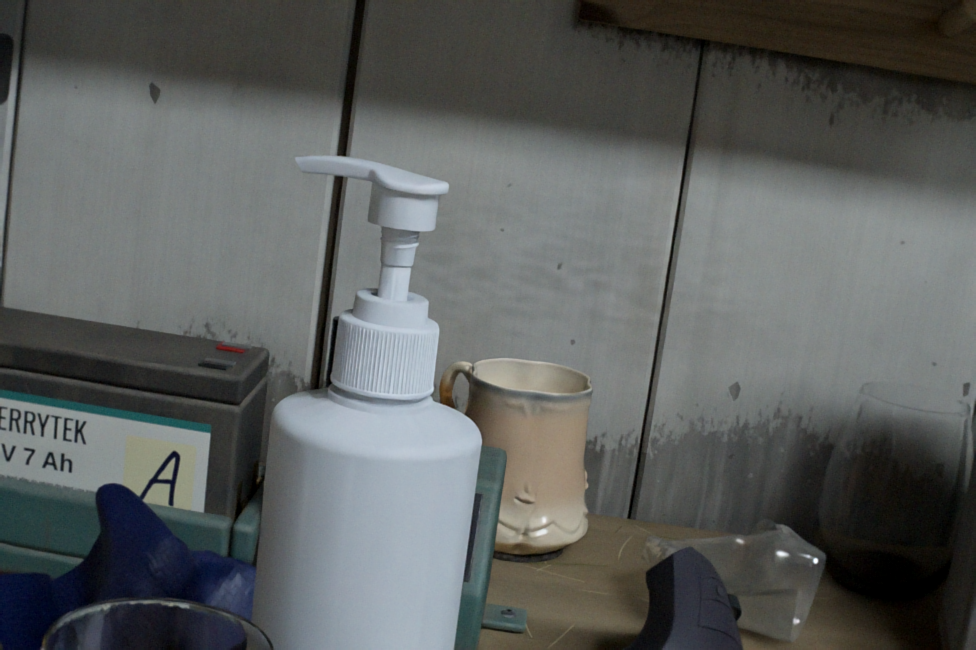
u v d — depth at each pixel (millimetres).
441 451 462
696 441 931
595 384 928
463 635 704
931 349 912
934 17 855
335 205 926
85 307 939
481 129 904
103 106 915
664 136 898
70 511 705
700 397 926
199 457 712
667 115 896
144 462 714
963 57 858
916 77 883
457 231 916
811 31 861
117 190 924
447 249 918
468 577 703
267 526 476
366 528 457
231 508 718
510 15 891
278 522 469
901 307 908
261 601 480
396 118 906
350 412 468
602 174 905
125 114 915
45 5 906
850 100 888
